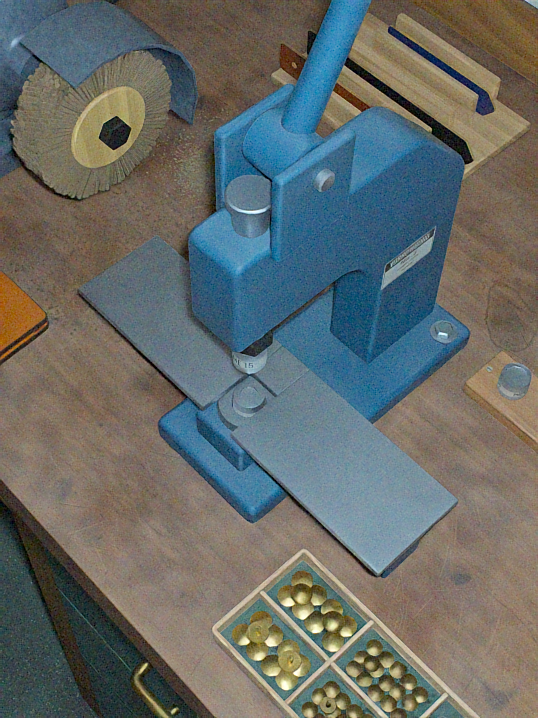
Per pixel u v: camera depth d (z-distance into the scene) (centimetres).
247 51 106.4
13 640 165.2
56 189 82.3
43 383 85.7
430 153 68.4
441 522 79.9
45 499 80.3
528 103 103.2
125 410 84.5
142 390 85.5
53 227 94.2
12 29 82.8
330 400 77.3
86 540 78.6
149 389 85.6
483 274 92.2
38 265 91.9
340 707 71.8
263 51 106.5
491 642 75.1
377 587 77.1
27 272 91.5
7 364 86.6
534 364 87.4
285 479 73.9
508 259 93.1
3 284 88.6
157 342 79.7
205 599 76.4
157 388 85.6
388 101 98.2
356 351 84.3
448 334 85.5
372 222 68.8
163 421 81.6
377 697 72.2
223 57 105.9
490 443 83.5
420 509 72.9
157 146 99.5
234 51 106.4
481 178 98.0
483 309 90.3
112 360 86.9
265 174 60.5
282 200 58.2
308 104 58.1
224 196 62.7
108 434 83.3
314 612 75.3
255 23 108.6
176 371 78.4
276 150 59.0
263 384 78.2
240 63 105.5
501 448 83.3
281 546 78.7
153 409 84.6
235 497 78.4
